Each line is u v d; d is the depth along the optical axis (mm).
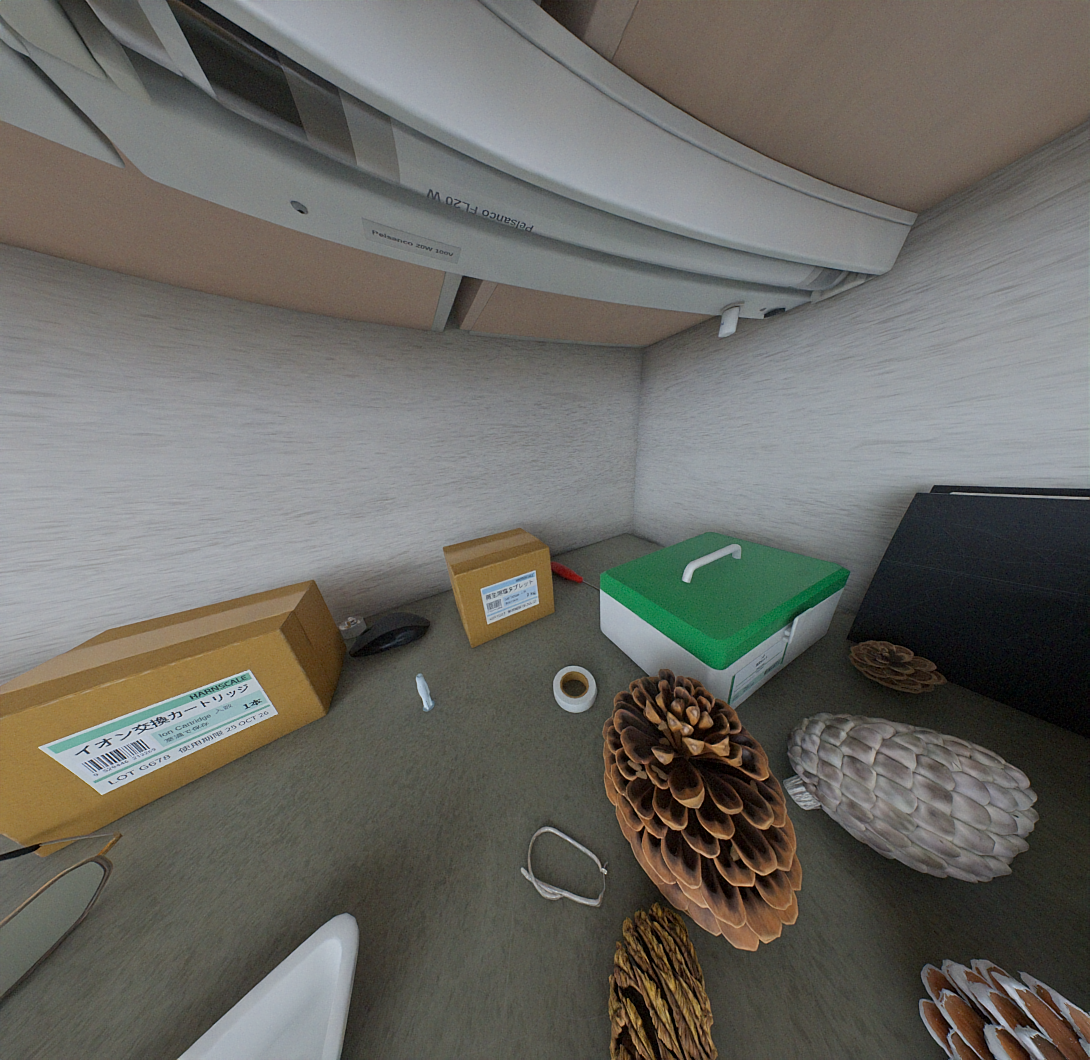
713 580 328
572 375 562
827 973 174
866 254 313
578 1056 158
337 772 270
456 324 442
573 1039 160
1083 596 258
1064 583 261
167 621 316
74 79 135
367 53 119
